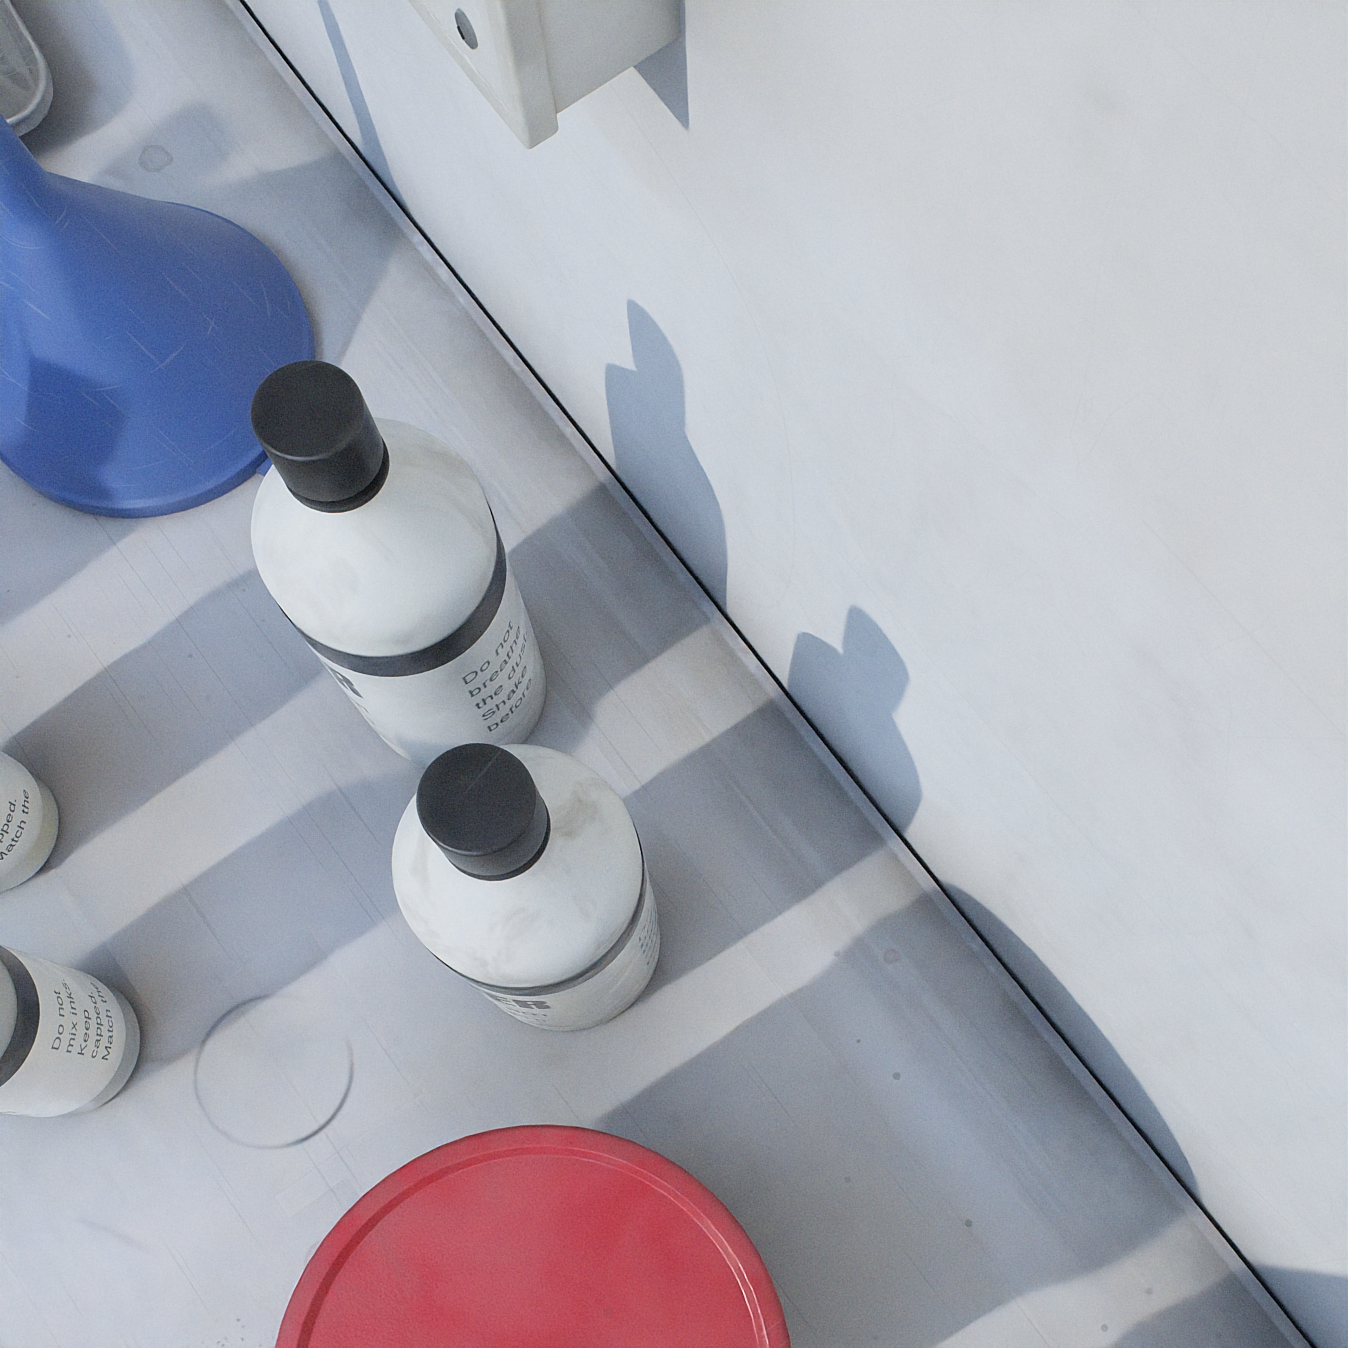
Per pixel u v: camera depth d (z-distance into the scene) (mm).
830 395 262
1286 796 212
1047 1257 381
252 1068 392
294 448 265
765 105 216
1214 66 139
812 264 236
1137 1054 351
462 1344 282
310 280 443
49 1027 337
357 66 397
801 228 231
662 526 424
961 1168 386
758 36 206
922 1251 381
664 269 294
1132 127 153
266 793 408
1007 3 158
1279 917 239
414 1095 390
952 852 376
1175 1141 370
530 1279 284
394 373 437
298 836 406
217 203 449
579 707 414
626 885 293
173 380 400
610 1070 392
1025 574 239
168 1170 386
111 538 425
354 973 397
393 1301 283
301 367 268
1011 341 199
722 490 352
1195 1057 317
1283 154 138
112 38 460
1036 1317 378
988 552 246
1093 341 182
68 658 417
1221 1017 289
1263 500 173
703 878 403
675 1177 287
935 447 239
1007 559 241
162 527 426
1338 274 141
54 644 418
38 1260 381
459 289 443
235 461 421
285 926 400
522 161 327
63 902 402
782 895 402
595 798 292
